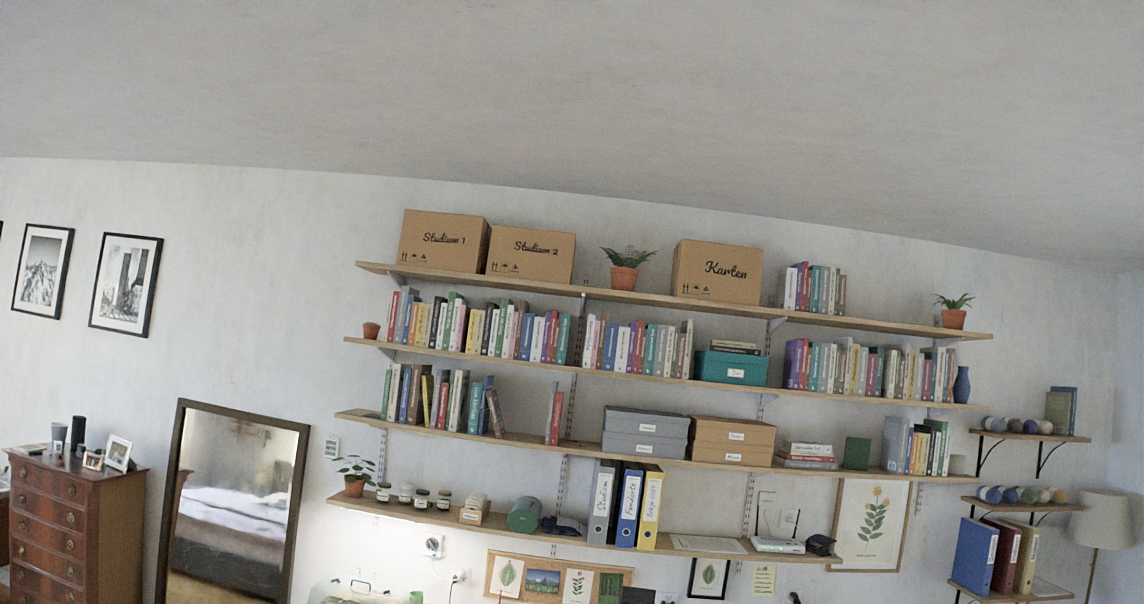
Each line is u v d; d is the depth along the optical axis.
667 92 1.540
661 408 2.539
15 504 2.149
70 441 2.436
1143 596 1.974
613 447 2.270
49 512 2.140
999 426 2.267
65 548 2.117
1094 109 1.131
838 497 2.436
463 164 2.410
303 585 2.494
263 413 2.598
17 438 2.629
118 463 2.367
